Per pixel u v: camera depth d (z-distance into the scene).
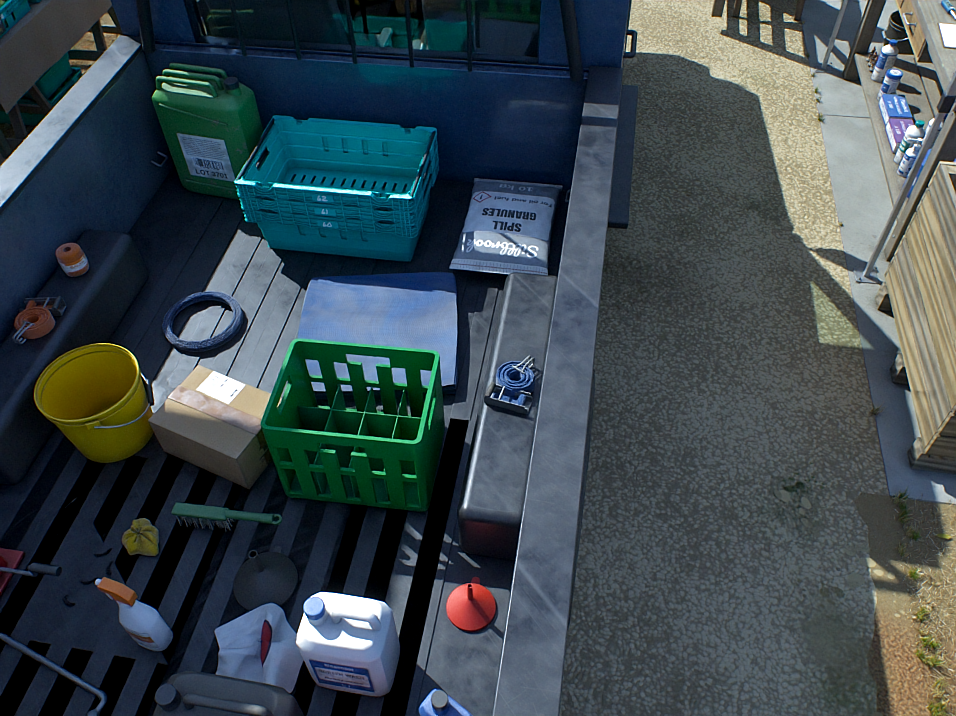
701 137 4.707
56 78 4.866
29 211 2.451
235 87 2.779
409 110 2.934
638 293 3.887
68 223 2.639
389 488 2.103
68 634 1.985
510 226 2.795
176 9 2.864
